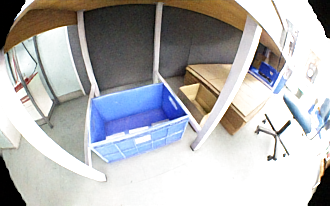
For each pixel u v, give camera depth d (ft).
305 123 0.776
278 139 1.781
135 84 3.614
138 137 1.435
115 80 3.242
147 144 1.709
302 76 3.910
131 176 1.560
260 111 3.171
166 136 1.855
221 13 1.785
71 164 0.681
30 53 0.922
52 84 2.045
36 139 0.313
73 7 0.779
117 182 1.422
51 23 0.483
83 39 1.669
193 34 3.239
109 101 1.987
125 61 2.981
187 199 1.316
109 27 2.084
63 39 1.552
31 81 1.078
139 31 2.535
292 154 1.575
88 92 3.000
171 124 1.659
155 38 2.512
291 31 1.745
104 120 2.236
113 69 2.965
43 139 0.400
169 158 1.909
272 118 2.923
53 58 1.653
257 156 1.858
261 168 1.588
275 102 3.870
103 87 3.184
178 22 2.752
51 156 0.461
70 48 1.846
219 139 2.280
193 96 3.112
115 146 1.408
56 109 2.326
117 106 2.166
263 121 2.653
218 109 1.219
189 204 1.241
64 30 1.412
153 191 1.406
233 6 0.946
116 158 1.688
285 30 0.542
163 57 3.454
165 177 1.622
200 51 3.877
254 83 3.339
